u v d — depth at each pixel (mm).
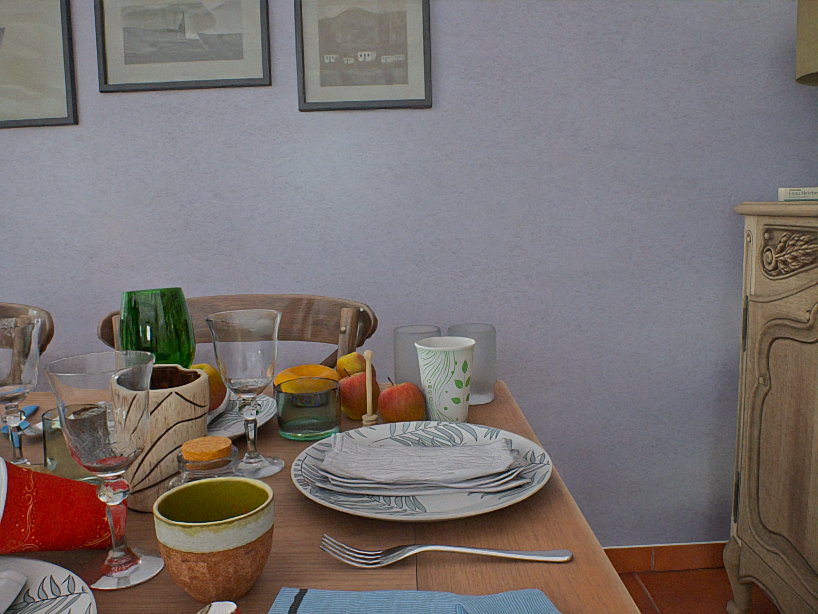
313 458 752
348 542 597
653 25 1753
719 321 1861
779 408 1457
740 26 1754
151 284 1834
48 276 1829
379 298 1845
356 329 1305
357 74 1746
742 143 1796
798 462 1386
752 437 1570
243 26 1739
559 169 1802
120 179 1796
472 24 1750
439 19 1747
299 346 1861
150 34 1739
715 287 1848
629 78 1771
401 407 866
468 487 676
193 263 1828
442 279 1839
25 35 1736
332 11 1724
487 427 823
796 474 1394
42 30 1734
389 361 1868
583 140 1792
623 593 502
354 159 1794
